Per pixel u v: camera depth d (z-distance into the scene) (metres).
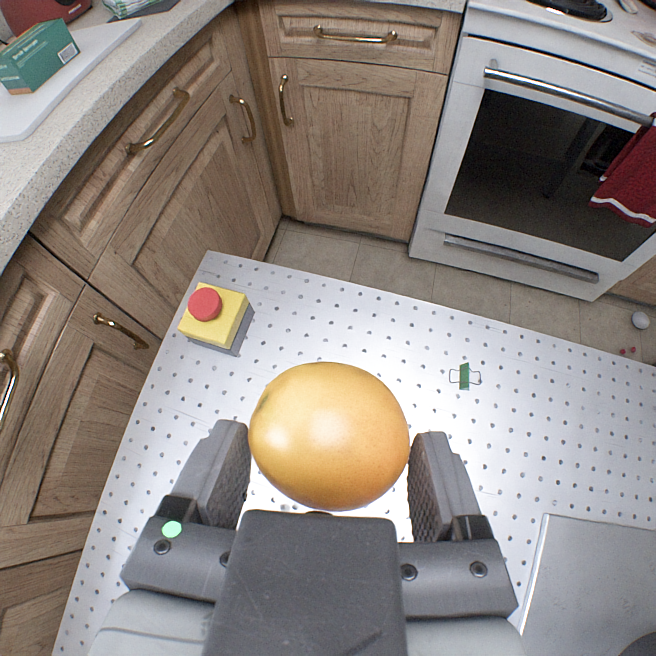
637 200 0.623
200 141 0.662
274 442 0.119
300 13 0.584
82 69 0.390
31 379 0.393
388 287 1.260
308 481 0.115
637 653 0.243
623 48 0.427
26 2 0.442
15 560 0.370
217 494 0.105
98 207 0.462
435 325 0.448
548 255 1.003
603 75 0.486
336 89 0.750
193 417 0.414
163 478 0.385
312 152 0.962
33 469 0.407
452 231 1.052
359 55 0.648
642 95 0.484
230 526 0.115
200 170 0.699
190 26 0.475
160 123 0.538
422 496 0.116
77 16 0.533
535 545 0.333
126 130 0.468
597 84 0.506
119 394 0.597
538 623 0.287
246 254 1.059
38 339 0.397
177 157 0.606
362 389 0.127
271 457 0.120
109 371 0.563
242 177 0.912
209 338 0.397
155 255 0.626
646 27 0.463
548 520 0.333
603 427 0.379
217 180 0.778
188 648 0.052
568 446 0.375
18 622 0.366
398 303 0.466
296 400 0.122
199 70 0.581
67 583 0.478
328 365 0.138
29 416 0.395
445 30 0.549
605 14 0.470
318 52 0.662
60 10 0.491
